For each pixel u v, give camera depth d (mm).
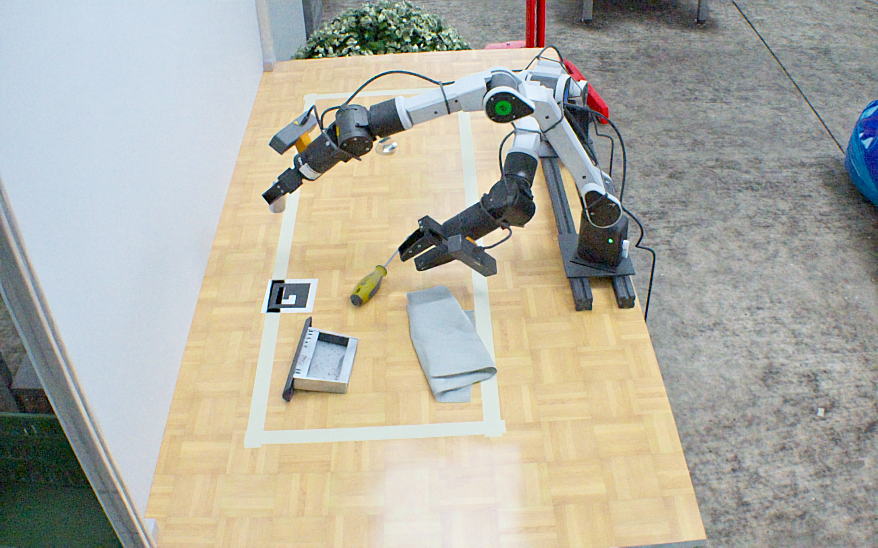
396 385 1447
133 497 1129
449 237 1486
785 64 3906
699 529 1190
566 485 1270
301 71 2387
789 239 2850
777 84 3743
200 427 1387
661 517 1212
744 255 2793
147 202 1363
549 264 1678
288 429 1379
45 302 900
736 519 1999
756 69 3863
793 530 1957
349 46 2768
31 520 2051
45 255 969
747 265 2752
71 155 1056
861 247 2798
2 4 855
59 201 1015
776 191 3076
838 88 3713
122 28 1250
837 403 2264
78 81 1080
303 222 1821
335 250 1741
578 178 1503
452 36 2849
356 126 1424
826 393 2296
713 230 2905
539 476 1286
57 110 1012
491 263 1546
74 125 1067
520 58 2391
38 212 954
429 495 1268
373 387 1445
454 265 1688
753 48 4045
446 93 1412
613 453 1312
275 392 1444
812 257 2768
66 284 1028
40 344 918
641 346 1491
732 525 1986
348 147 1441
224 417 1403
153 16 1404
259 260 1726
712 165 3224
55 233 1001
